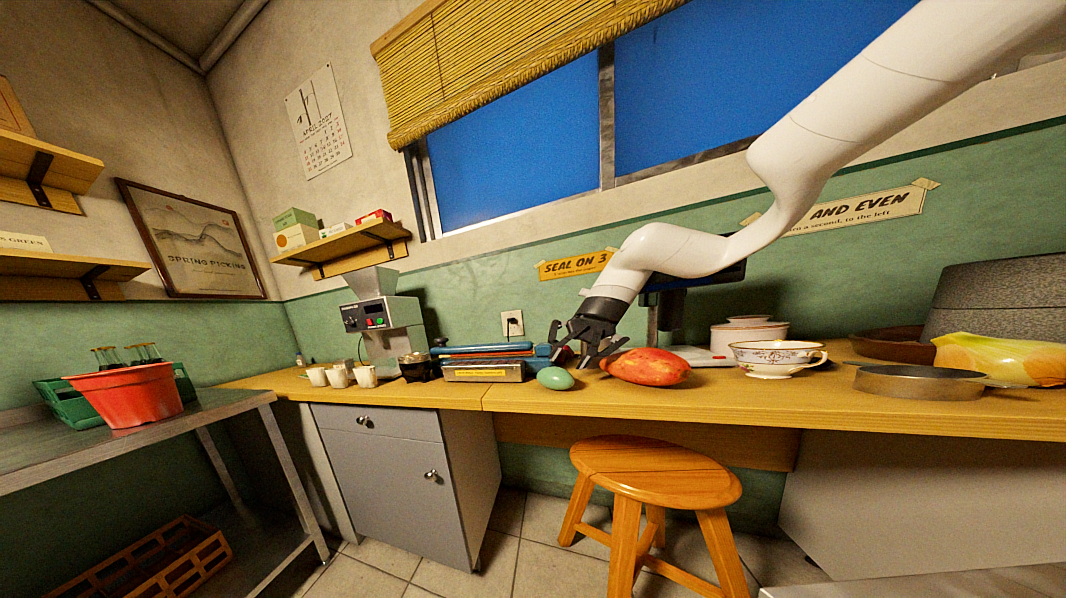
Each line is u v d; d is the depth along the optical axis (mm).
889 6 509
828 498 636
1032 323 348
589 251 781
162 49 1049
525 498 1127
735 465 777
